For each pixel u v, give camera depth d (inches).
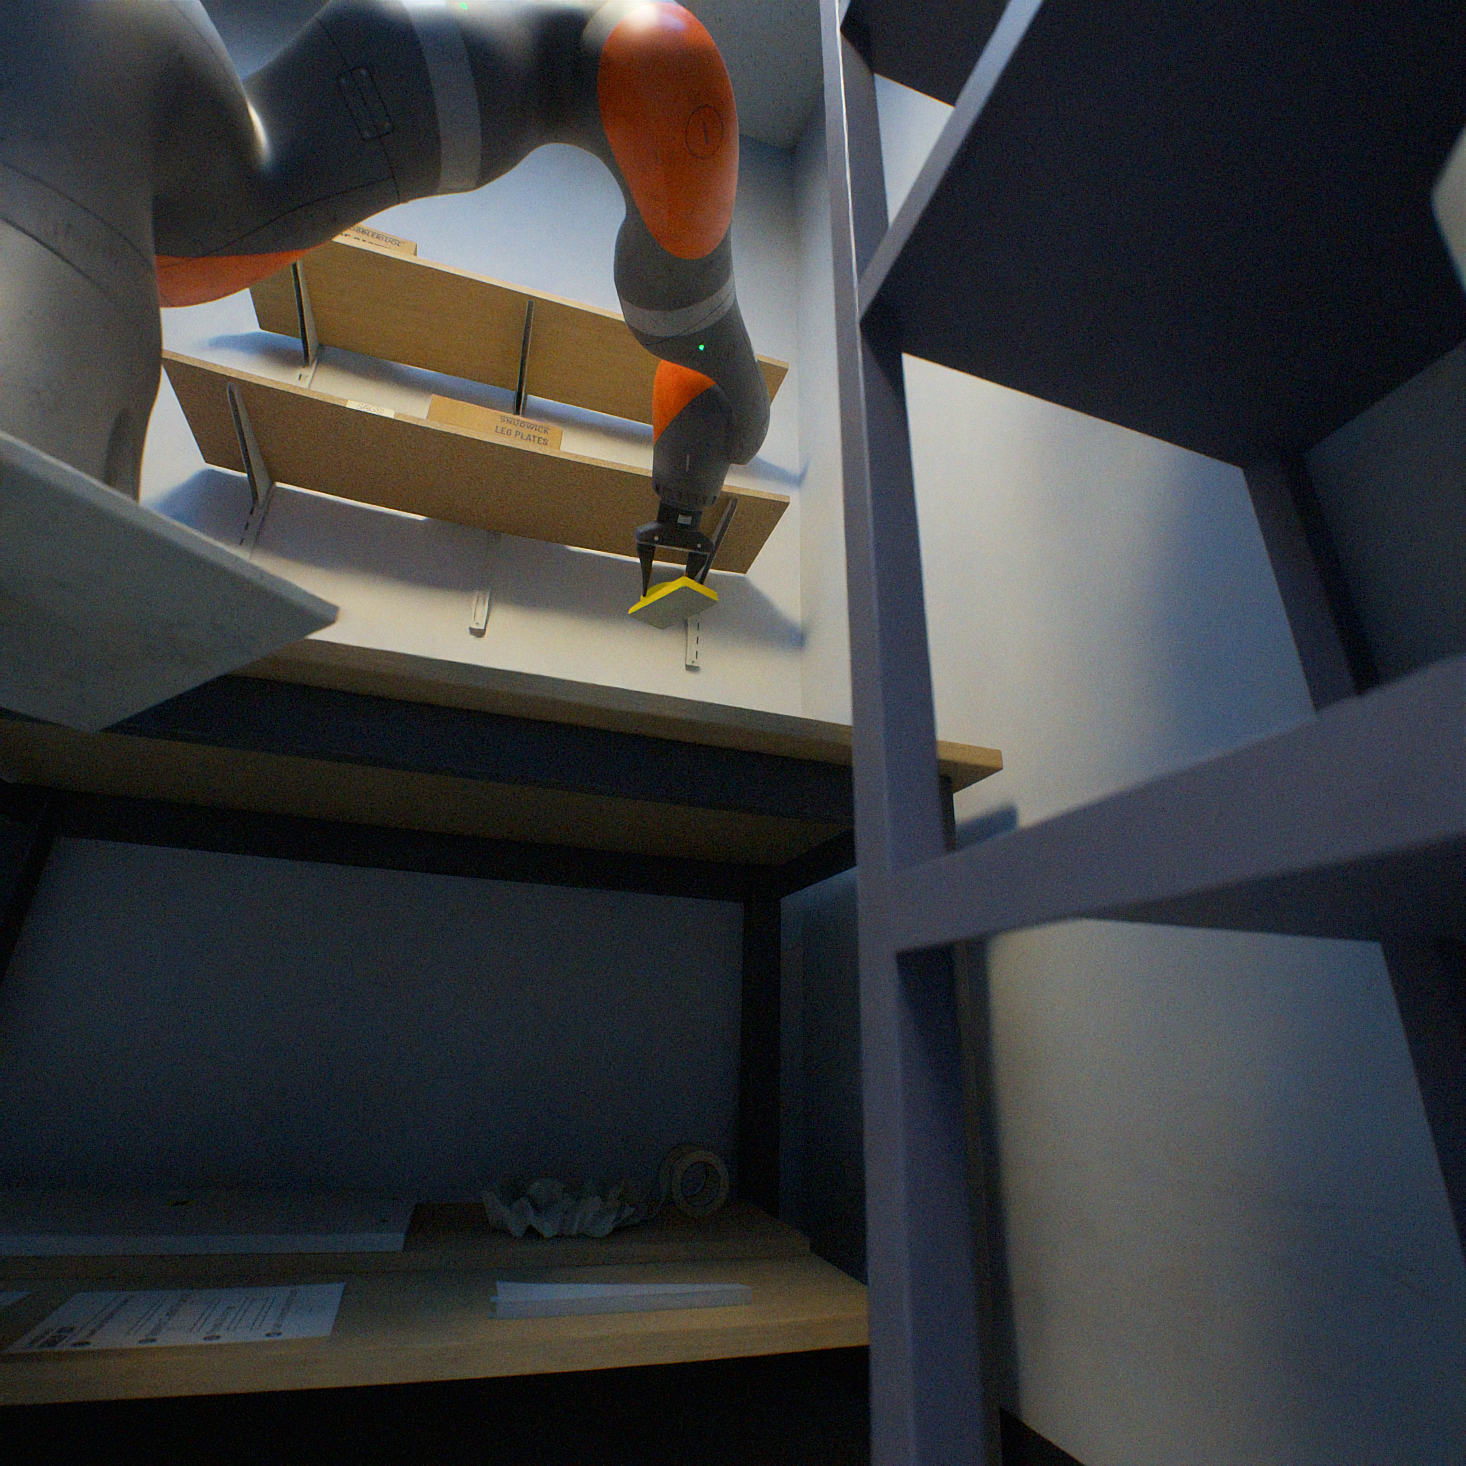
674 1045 47.26
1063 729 30.72
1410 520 19.11
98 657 17.26
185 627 15.82
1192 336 18.39
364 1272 28.67
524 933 46.90
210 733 24.77
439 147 22.19
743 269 76.37
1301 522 20.56
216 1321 22.96
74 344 14.86
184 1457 29.07
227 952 41.51
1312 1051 19.54
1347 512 20.73
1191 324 18.08
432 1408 34.30
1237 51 12.90
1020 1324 27.74
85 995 38.73
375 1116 40.94
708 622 59.42
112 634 16.19
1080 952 28.01
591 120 25.37
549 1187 34.10
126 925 40.43
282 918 42.99
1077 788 29.47
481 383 60.97
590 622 56.18
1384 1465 16.42
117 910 40.55
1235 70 13.17
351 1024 42.18
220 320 55.62
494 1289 27.56
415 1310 25.03
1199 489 25.79
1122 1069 25.33
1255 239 16.03
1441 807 5.14
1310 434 21.14
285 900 43.37
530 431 50.39
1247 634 23.27
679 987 48.66
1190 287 17.18
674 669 56.96
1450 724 5.16
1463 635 17.62
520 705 27.47
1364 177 14.71
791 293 77.32
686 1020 48.04
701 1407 35.58
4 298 13.77
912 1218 10.58
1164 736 25.81
